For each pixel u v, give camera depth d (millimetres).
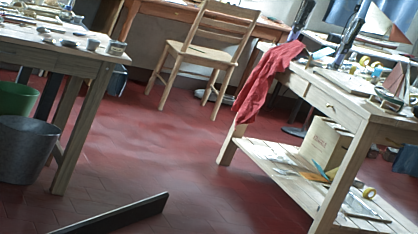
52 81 5263
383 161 7374
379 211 5298
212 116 7225
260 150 5960
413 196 6619
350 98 4913
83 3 7606
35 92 5618
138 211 4783
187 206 5252
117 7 7169
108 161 5665
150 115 6936
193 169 5934
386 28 7836
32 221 4505
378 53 7738
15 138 4799
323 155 5842
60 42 4601
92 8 7636
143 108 7081
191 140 6563
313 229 4943
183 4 7336
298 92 5461
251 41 7999
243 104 5846
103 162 5623
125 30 7316
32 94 5634
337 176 4866
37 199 4792
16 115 5011
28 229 4402
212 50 7435
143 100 7317
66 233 4216
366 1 7895
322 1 7977
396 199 6436
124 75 4895
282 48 5757
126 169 5605
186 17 7371
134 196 5194
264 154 5893
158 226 4854
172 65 7951
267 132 7324
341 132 5774
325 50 5790
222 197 5552
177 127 6801
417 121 4782
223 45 7966
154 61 7908
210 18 7411
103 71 4714
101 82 4734
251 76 5875
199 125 7010
